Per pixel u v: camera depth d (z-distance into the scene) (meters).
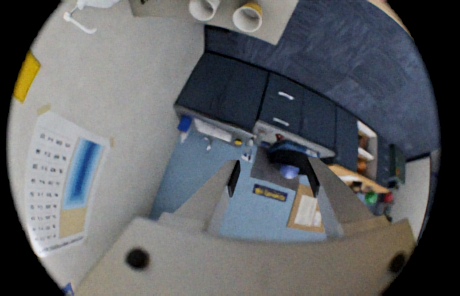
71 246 0.374
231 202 1.723
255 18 0.340
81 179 0.474
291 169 1.450
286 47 1.200
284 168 1.494
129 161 0.881
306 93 1.472
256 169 1.830
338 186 0.062
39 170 0.235
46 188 0.268
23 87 0.100
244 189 1.773
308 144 1.328
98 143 0.549
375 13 0.379
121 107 0.641
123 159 0.804
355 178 1.359
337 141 1.384
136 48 0.555
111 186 0.733
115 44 0.422
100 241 0.652
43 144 0.247
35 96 0.170
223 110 1.335
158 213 1.600
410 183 1.307
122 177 0.840
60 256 0.267
